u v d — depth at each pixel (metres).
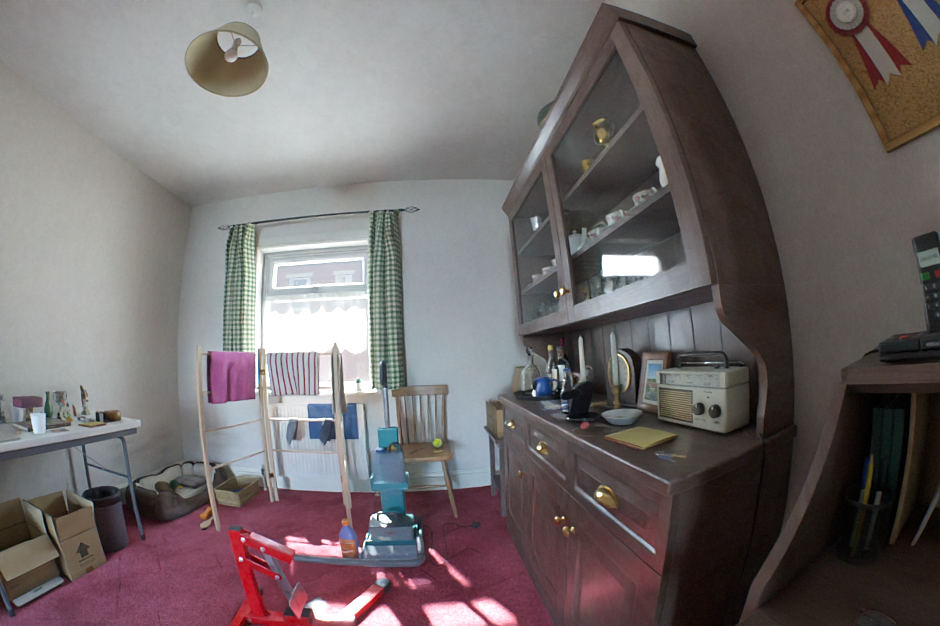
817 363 0.434
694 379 0.663
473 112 1.871
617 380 0.977
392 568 1.298
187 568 0.962
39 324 0.889
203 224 2.474
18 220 0.693
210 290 2.400
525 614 0.927
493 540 1.550
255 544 0.841
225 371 1.726
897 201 0.215
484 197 2.735
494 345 2.557
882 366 0.185
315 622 0.820
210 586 0.896
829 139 0.336
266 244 2.494
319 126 1.840
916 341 0.144
